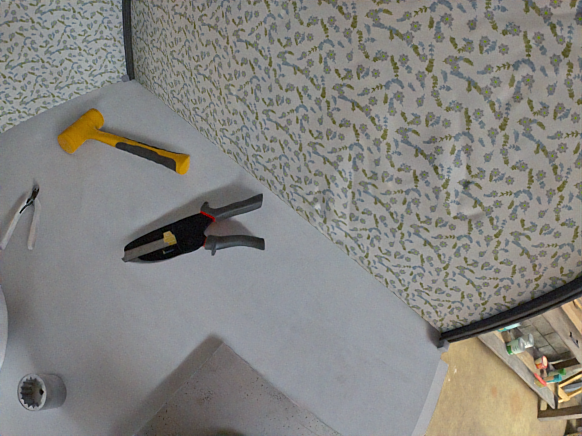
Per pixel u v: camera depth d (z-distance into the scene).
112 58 0.493
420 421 0.311
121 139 0.407
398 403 0.321
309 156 0.386
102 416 0.195
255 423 0.251
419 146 0.271
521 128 0.184
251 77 0.358
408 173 0.300
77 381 0.205
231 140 0.481
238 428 0.241
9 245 0.246
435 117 0.239
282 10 0.260
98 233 0.326
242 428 0.242
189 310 0.318
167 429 0.212
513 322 0.282
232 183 0.475
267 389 0.282
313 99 0.321
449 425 1.073
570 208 0.180
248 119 0.418
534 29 0.125
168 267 0.342
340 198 0.398
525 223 0.228
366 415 0.299
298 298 0.383
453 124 0.231
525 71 0.152
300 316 0.367
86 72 0.455
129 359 0.251
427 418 0.316
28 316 0.215
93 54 0.438
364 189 0.359
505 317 0.293
